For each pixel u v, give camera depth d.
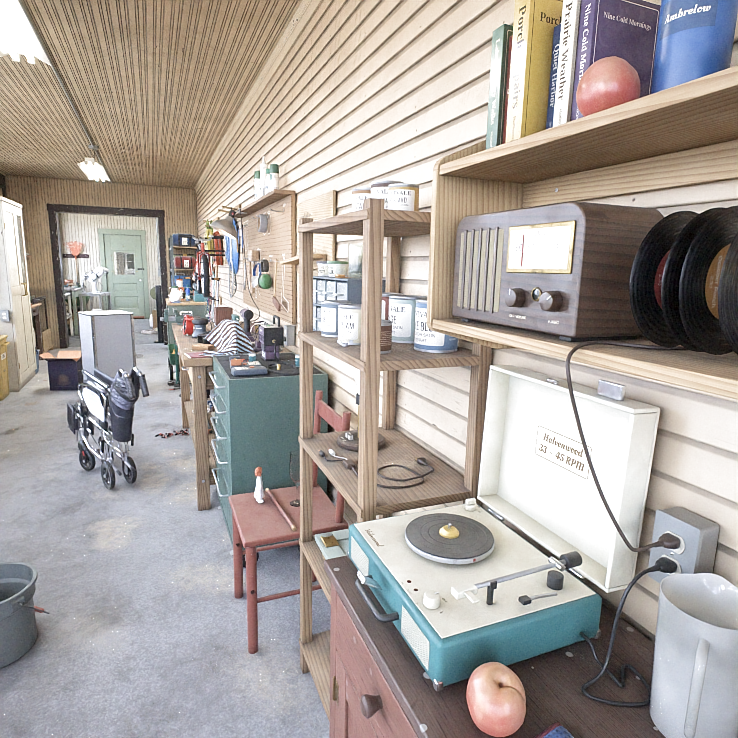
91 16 2.632
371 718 0.891
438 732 0.678
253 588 1.834
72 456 3.735
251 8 2.512
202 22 2.669
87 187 8.030
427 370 1.538
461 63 1.305
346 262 1.959
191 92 3.784
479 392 1.231
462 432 1.379
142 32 2.803
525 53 0.815
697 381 0.543
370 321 1.091
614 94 0.657
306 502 1.680
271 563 2.453
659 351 0.683
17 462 3.602
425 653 0.756
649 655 0.823
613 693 0.747
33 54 2.618
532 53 0.817
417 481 1.327
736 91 0.510
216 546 2.590
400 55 1.609
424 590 0.837
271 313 3.415
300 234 1.534
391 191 1.206
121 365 5.317
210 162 6.289
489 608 0.796
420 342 1.266
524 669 0.789
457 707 0.718
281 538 1.828
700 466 0.774
